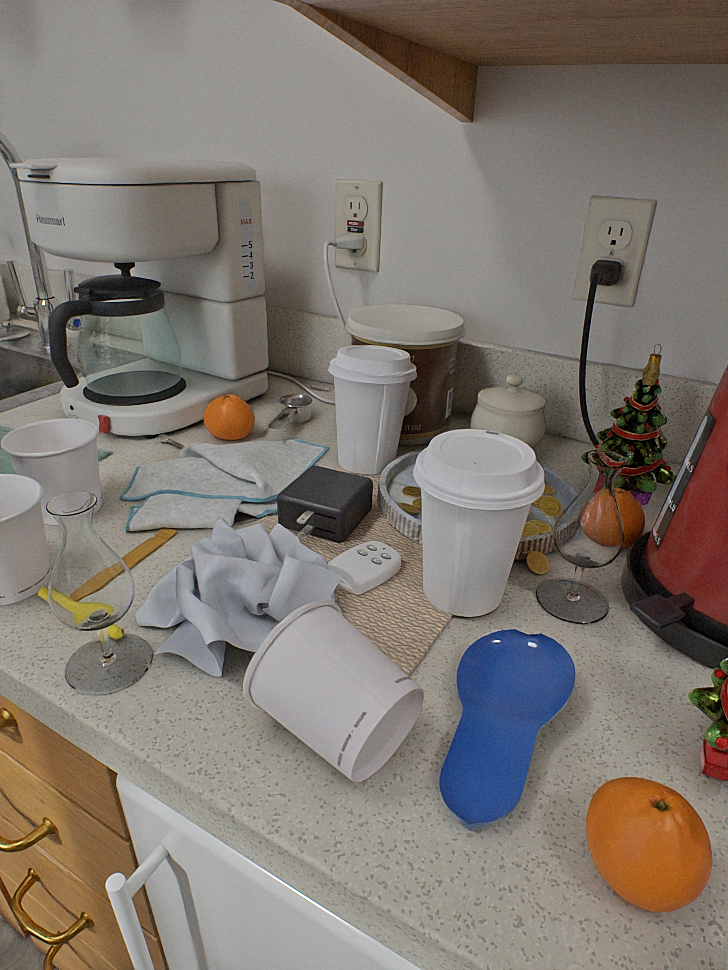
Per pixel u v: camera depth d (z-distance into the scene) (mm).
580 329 737
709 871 277
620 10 390
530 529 562
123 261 645
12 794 623
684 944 277
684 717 394
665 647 451
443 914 286
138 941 407
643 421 588
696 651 434
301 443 733
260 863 335
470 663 419
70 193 604
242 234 747
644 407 590
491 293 772
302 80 777
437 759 362
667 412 707
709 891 298
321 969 369
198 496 588
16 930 1060
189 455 664
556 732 381
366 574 488
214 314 782
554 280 728
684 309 673
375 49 495
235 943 424
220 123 861
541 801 339
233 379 816
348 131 776
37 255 973
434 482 415
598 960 270
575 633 462
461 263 775
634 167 641
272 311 926
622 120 628
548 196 694
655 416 589
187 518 560
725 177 605
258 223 765
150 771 357
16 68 1005
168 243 655
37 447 586
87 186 597
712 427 423
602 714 395
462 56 608
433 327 696
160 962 614
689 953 273
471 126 703
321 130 793
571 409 762
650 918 286
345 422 646
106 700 391
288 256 897
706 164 609
